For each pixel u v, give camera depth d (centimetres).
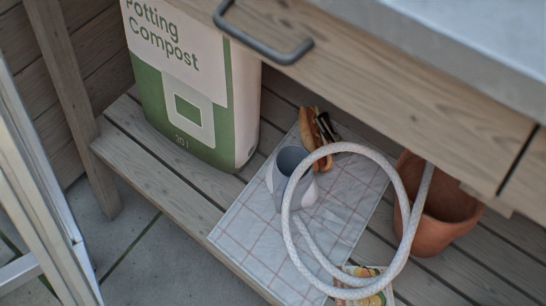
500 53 30.8
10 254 116.8
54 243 60.0
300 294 85.7
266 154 104.7
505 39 31.7
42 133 111.8
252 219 94.5
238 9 47.2
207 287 113.9
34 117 107.9
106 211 120.8
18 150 48.9
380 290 86.5
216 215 94.9
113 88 126.9
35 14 81.1
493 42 31.5
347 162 104.1
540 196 37.2
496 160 37.4
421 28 33.0
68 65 90.4
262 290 85.9
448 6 33.7
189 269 116.4
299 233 93.1
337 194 99.0
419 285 87.7
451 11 33.3
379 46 38.7
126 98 113.1
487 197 41.2
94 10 110.8
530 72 29.9
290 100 114.9
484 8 33.7
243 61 82.0
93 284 98.5
